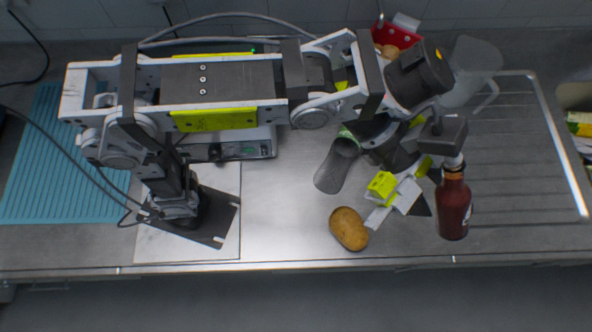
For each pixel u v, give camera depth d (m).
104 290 1.540
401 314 1.502
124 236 0.740
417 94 0.336
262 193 0.778
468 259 0.721
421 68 0.317
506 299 1.526
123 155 0.370
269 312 1.505
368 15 0.829
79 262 0.719
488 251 0.728
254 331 1.476
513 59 0.924
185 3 0.776
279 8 0.799
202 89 0.322
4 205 0.761
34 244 0.733
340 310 1.509
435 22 0.858
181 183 0.554
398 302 1.521
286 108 0.327
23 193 0.774
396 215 0.758
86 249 0.729
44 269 0.715
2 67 0.913
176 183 0.510
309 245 0.733
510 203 0.776
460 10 0.824
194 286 1.547
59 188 0.777
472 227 0.749
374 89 0.304
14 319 1.495
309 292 1.537
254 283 1.552
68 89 0.315
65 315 1.501
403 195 0.414
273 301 1.523
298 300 1.524
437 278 1.560
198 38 0.332
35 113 0.854
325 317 1.498
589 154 0.979
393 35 0.785
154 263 0.718
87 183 0.784
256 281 1.555
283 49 0.327
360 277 1.562
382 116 0.386
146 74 0.342
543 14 0.845
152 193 0.557
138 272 0.711
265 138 0.703
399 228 0.747
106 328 1.481
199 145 0.712
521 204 0.775
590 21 0.873
